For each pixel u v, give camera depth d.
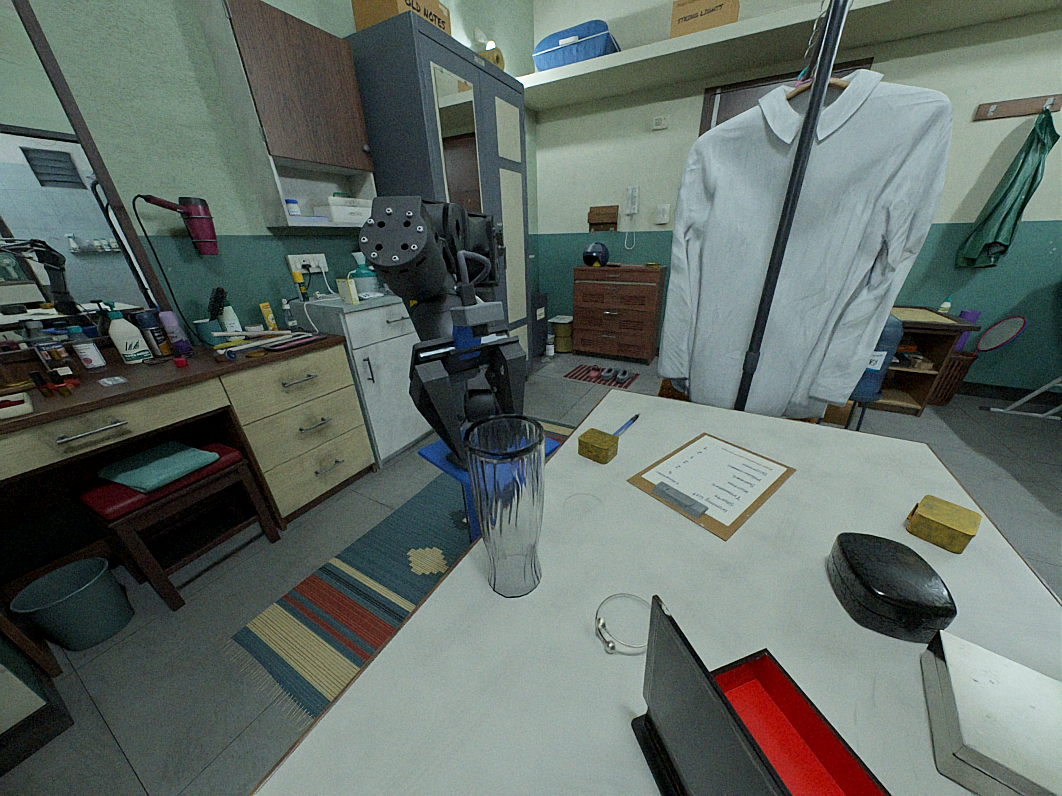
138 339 1.229
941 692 0.289
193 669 1.017
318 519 1.557
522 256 2.513
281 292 1.692
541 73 2.601
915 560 0.377
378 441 1.819
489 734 0.293
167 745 0.863
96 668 1.024
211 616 1.160
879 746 0.282
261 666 1.019
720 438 0.710
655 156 2.921
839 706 0.306
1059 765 0.238
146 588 1.260
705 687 0.185
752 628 0.368
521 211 2.399
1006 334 2.382
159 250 1.314
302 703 0.935
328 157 1.580
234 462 1.261
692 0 2.166
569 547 0.468
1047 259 2.180
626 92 2.822
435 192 1.732
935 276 2.433
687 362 1.026
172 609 1.173
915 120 0.649
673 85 2.693
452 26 2.261
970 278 2.361
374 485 1.766
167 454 1.212
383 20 1.572
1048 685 0.280
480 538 0.486
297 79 1.425
